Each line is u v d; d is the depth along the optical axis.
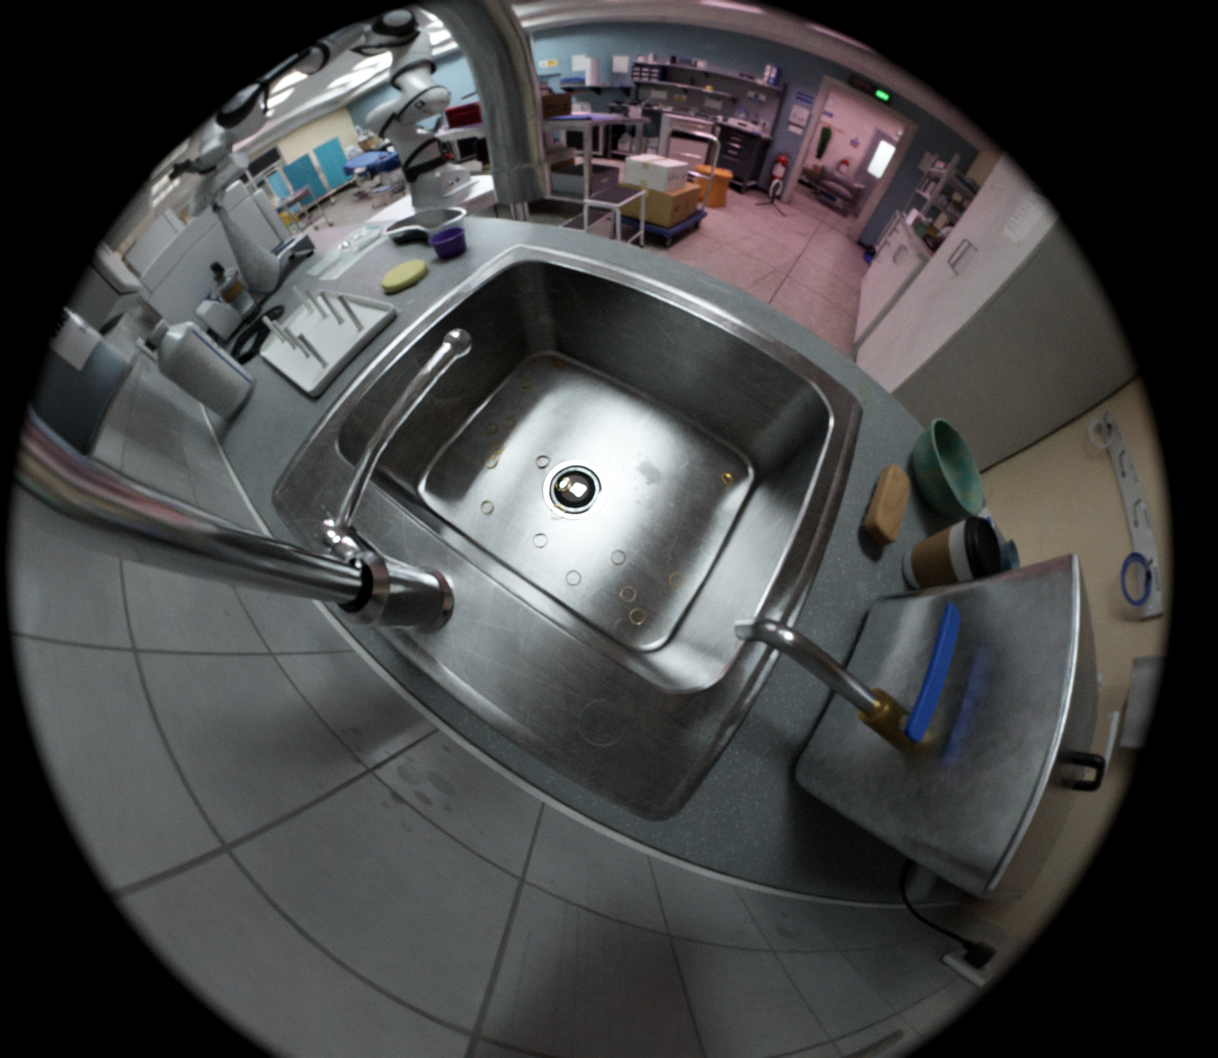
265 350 0.321
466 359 0.400
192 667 0.077
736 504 0.456
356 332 0.314
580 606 0.429
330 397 0.296
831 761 0.175
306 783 0.092
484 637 0.244
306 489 0.270
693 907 0.147
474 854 0.123
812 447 0.308
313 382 0.299
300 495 0.269
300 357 0.312
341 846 0.077
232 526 0.073
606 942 0.096
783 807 0.215
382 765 0.144
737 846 0.209
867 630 0.222
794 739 0.228
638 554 0.442
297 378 0.302
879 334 1.055
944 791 0.076
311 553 0.118
